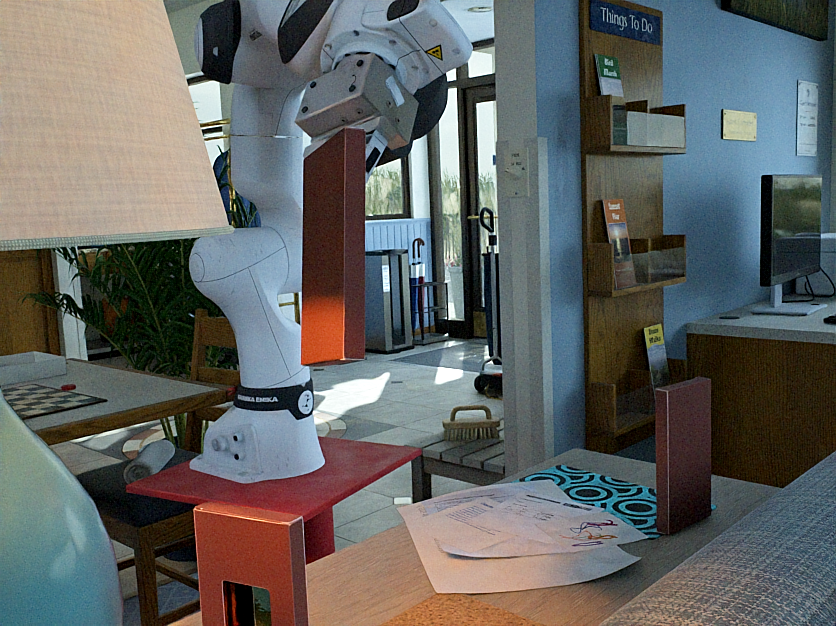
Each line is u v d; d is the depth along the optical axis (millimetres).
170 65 440
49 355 2262
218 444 1343
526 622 736
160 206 397
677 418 912
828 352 2320
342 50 700
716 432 2568
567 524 958
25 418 1722
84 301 2527
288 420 1307
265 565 567
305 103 691
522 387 2087
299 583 565
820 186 2876
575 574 834
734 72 2751
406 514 1028
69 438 1659
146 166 394
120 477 2179
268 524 561
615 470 1149
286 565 559
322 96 679
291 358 1303
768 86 2965
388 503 3287
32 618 431
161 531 1993
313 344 607
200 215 430
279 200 1271
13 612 426
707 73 2607
